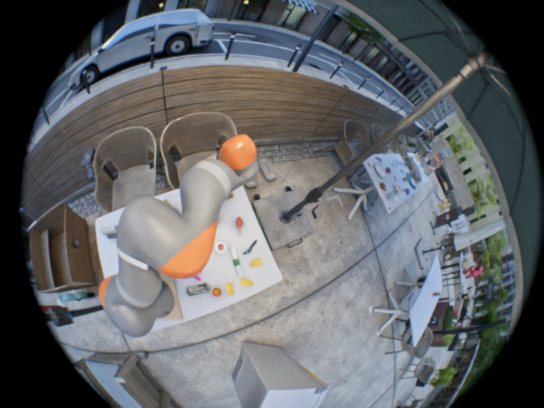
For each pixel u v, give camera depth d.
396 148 3.020
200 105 1.135
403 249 2.679
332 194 2.345
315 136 2.485
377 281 2.134
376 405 1.100
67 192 0.673
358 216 2.412
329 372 1.344
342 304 1.786
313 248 1.916
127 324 0.253
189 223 0.304
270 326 1.405
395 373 1.574
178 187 1.114
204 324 1.183
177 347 0.961
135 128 0.779
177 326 1.064
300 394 0.537
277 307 1.512
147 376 0.580
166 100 0.893
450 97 0.796
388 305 2.066
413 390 1.401
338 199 2.359
